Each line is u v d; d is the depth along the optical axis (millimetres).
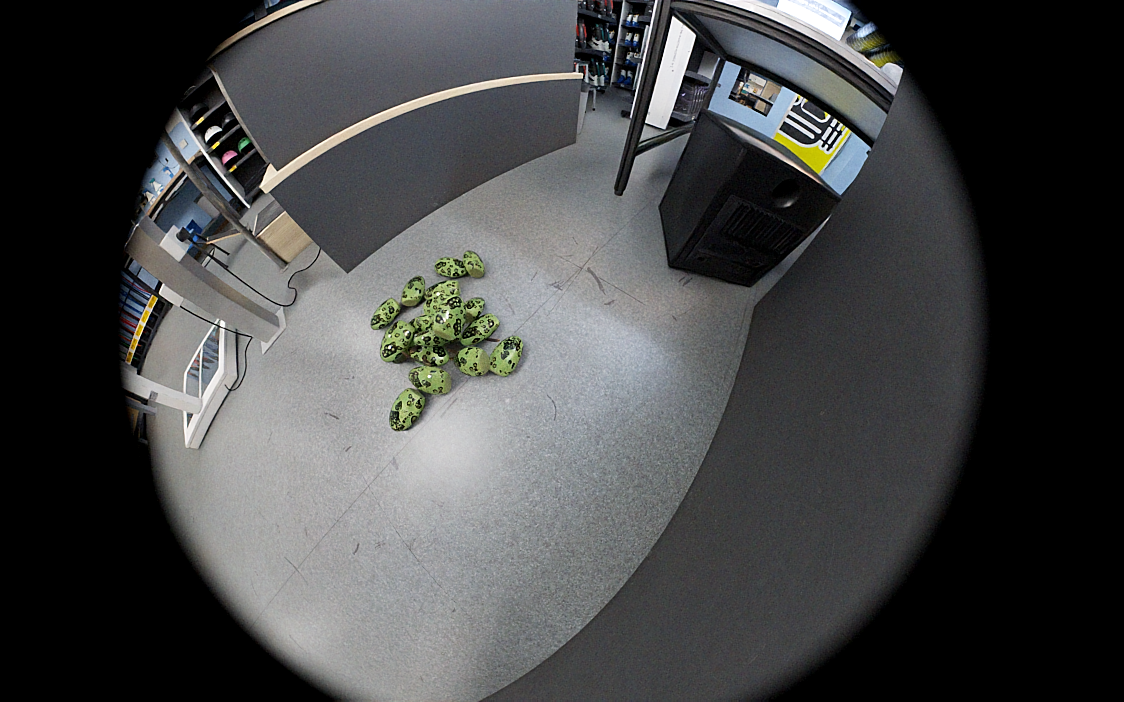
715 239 519
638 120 587
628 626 184
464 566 306
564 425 458
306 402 426
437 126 570
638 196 891
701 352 548
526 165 992
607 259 689
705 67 1404
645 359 535
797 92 546
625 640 158
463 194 854
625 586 288
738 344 564
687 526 299
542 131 931
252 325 414
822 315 262
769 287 685
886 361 107
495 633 231
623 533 353
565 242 718
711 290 654
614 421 464
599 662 138
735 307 627
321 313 559
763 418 307
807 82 373
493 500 379
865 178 173
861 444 102
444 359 484
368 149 454
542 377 506
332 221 495
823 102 470
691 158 534
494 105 659
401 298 548
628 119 1610
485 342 541
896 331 101
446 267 593
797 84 490
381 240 683
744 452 302
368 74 310
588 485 401
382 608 218
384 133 458
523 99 723
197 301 211
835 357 198
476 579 294
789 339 345
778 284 505
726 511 243
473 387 487
